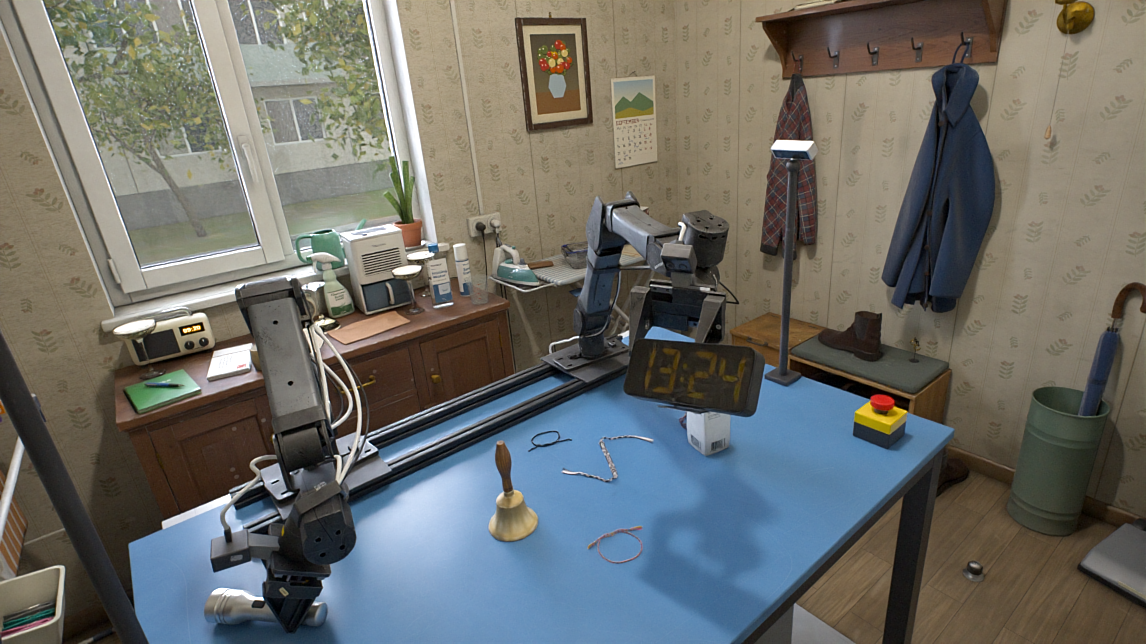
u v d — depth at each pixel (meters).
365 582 0.879
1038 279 2.040
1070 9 1.767
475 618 0.803
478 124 2.433
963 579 1.896
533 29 2.474
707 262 0.881
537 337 2.892
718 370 0.731
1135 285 1.808
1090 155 1.839
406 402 2.039
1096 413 1.967
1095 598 1.793
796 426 1.176
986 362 2.248
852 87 2.355
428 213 2.434
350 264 2.128
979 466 2.366
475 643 0.766
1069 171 1.891
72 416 1.831
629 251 2.698
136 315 1.842
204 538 1.000
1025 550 1.986
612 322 3.186
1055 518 2.011
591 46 2.683
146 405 1.576
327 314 2.198
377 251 2.100
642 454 1.128
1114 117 1.771
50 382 1.778
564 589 0.838
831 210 2.573
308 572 0.760
